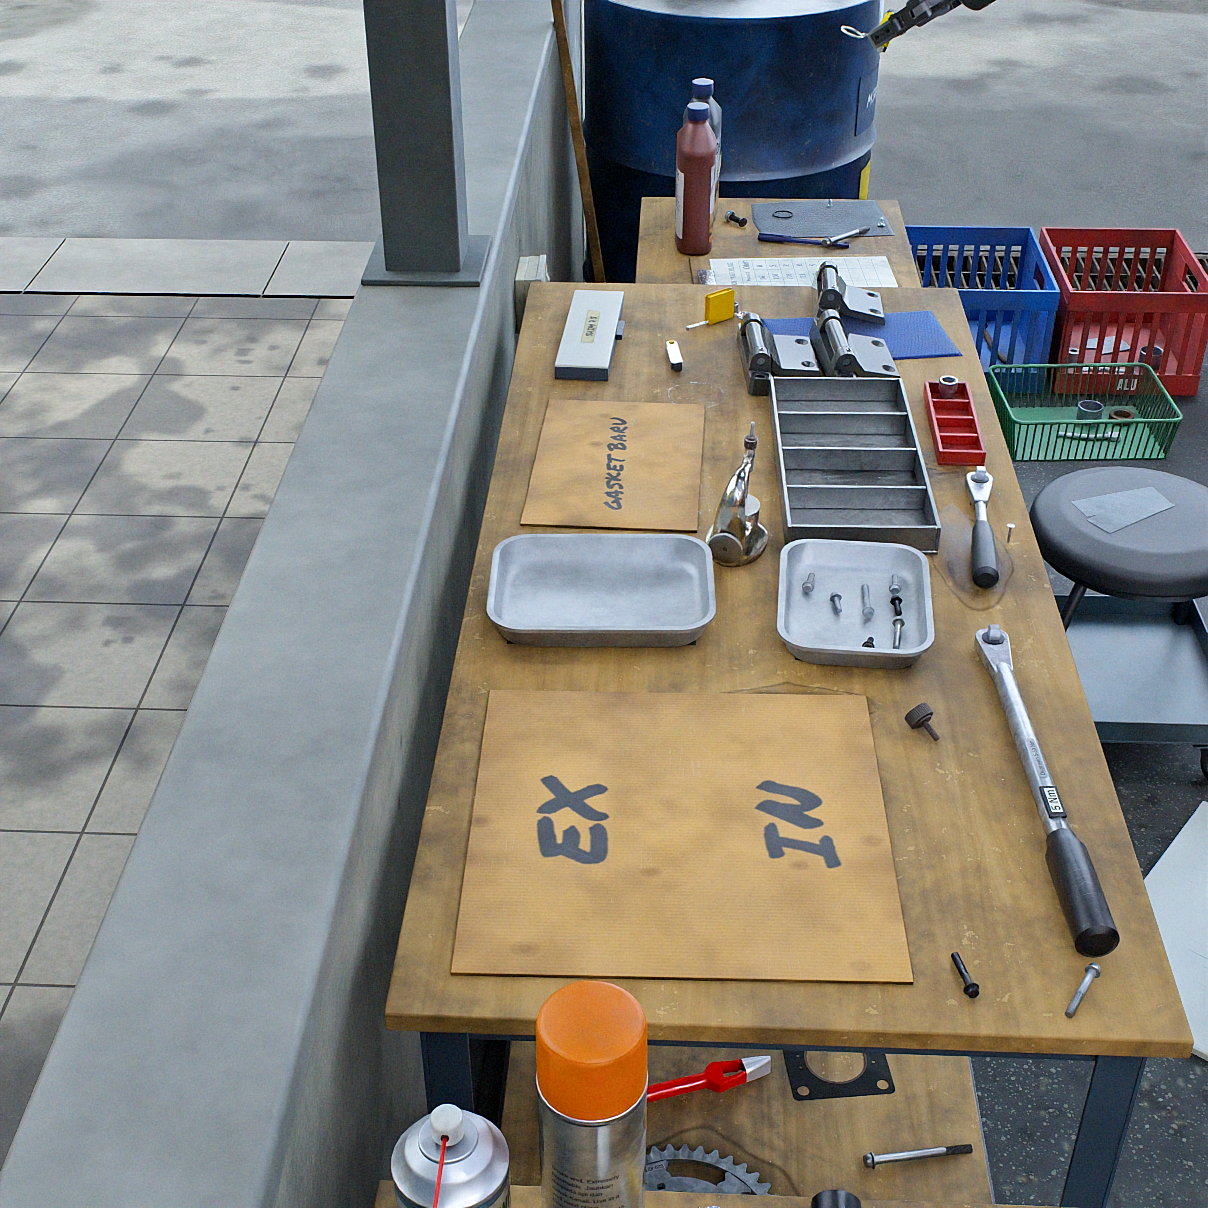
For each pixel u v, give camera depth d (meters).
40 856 2.442
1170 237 3.769
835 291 2.019
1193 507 2.477
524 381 1.945
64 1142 0.949
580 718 1.418
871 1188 1.659
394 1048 1.396
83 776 2.590
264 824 1.169
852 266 2.587
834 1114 1.734
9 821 2.505
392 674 1.322
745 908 1.231
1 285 4.137
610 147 3.160
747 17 2.967
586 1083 0.909
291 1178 1.012
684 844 1.288
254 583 1.420
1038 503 2.516
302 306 4.022
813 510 1.695
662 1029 1.149
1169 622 2.766
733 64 2.945
